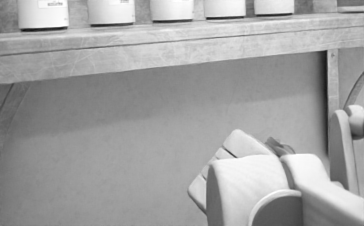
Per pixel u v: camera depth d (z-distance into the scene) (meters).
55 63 0.671
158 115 1.012
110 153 0.970
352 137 0.603
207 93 1.061
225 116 1.084
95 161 0.957
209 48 0.777
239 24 0.801
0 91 0.873
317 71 1.195
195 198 0.679
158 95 1.010
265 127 1.134
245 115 1.107
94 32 0.736
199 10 1.025
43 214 0.917
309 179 0.570
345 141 0.593
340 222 0.476
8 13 0.858
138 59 0.725
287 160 0.592
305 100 1.182
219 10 0.874
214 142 1.075
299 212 0.556
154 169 1.014
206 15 0.886
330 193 0.517
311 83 1.188
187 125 1.043
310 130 1.194
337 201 0.490
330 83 1.196
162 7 0.824
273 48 0.832
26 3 0.730
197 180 0.690
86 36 0.689
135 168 0.995
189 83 1.040
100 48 0.698
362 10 1.043
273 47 0.832
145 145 1.002
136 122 0.991
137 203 1.001
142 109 0.995
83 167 0.947
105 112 0.961
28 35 0.735
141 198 1.004
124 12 0.782
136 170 0.996
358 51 1.251
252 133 1.118
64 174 0.931
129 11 0.787
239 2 0.878
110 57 0.705
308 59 1.180
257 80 1.117
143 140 1.000
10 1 0.858
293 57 1.160
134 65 0.722
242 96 1.101
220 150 0.691
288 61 1.154
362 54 1.258
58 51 0.673
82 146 0.944
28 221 0.906
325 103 1.211
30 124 0.899
